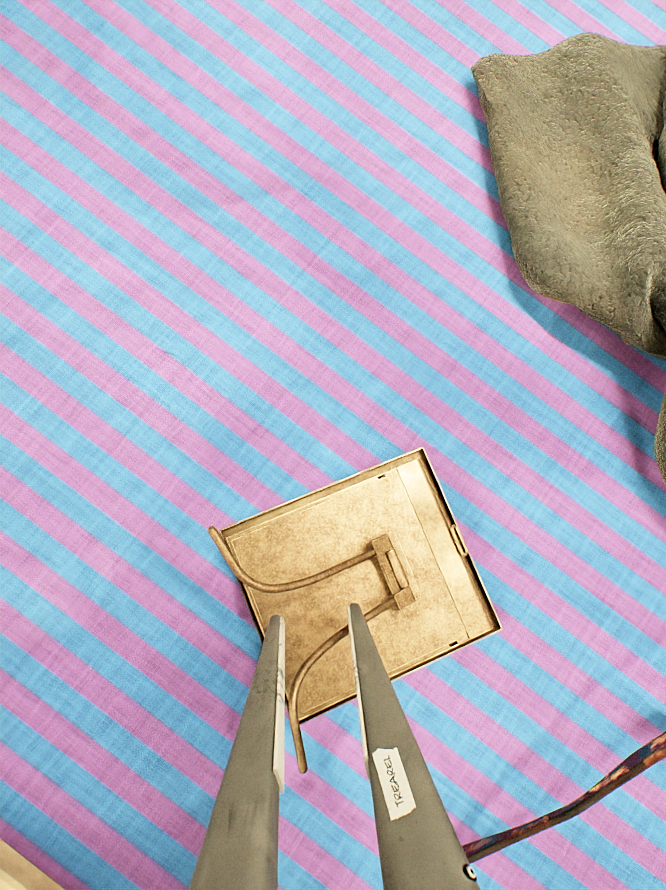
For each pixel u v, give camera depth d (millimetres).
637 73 302
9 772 227
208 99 282
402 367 270
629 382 281
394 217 282
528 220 267
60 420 250
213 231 271
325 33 294
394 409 266
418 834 135
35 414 249
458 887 124
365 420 264
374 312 273
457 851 131
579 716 253
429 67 297
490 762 246
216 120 280
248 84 285
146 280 264
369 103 290
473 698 249
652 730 255
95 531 244
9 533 241
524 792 246
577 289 256
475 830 241
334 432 262
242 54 287
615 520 269
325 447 260
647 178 263
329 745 240
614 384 280
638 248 248
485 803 243
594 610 261
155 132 276
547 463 270
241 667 242
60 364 254
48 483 245
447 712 247
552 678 254
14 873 212
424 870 128
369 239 279
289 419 261
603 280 258
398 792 144
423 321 275
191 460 253
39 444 248
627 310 251
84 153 271
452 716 247
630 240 253
